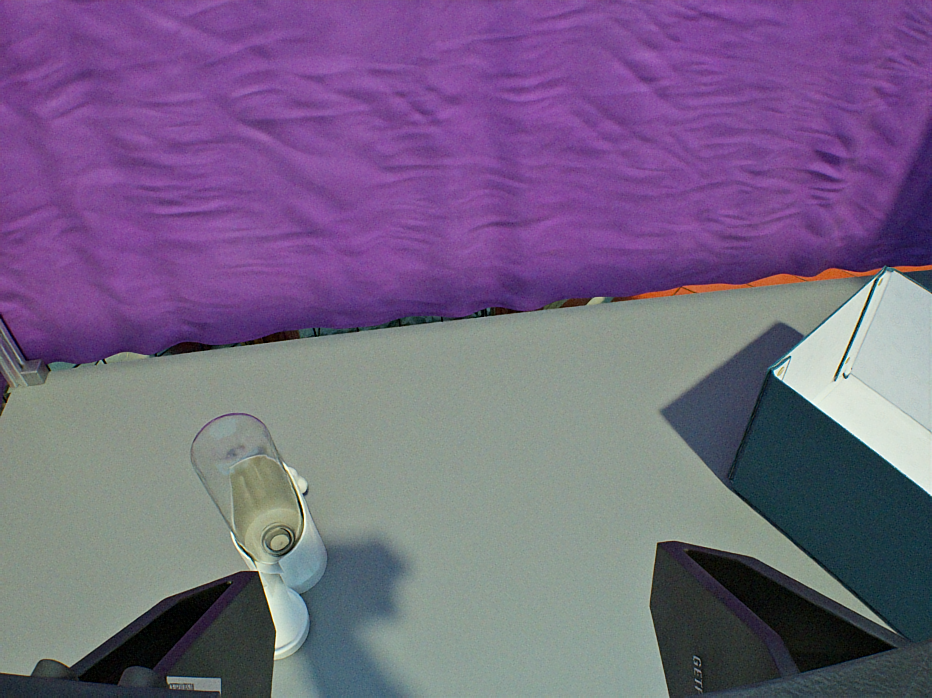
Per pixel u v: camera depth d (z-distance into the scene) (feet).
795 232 2.857
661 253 2.829
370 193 2.494
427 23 2.042
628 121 2.374
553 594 1.970
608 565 2.027
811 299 2.884
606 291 2.950
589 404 2.519
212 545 2.151
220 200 2.425
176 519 2.232
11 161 2.145
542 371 2.660
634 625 1.873
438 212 2.560
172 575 2.067
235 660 0.277
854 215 2.817
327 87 2.163
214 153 2.293
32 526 2.210
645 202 2.629
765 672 0.201
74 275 2.563
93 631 1.907
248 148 2.303
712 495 2.182
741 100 2.350
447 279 2.785
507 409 2.527
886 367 2.328
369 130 2.321
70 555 2.121
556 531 2.132
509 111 2.299
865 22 2.116
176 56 2.013
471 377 2.660
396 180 2.476
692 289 6.526
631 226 2.704
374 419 2.529
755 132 2.446
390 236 2.650
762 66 2.249
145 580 2.052
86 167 2.234
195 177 2.329
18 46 1.842
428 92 2.216
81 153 2.192
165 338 2.869
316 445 2.452
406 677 1.803
